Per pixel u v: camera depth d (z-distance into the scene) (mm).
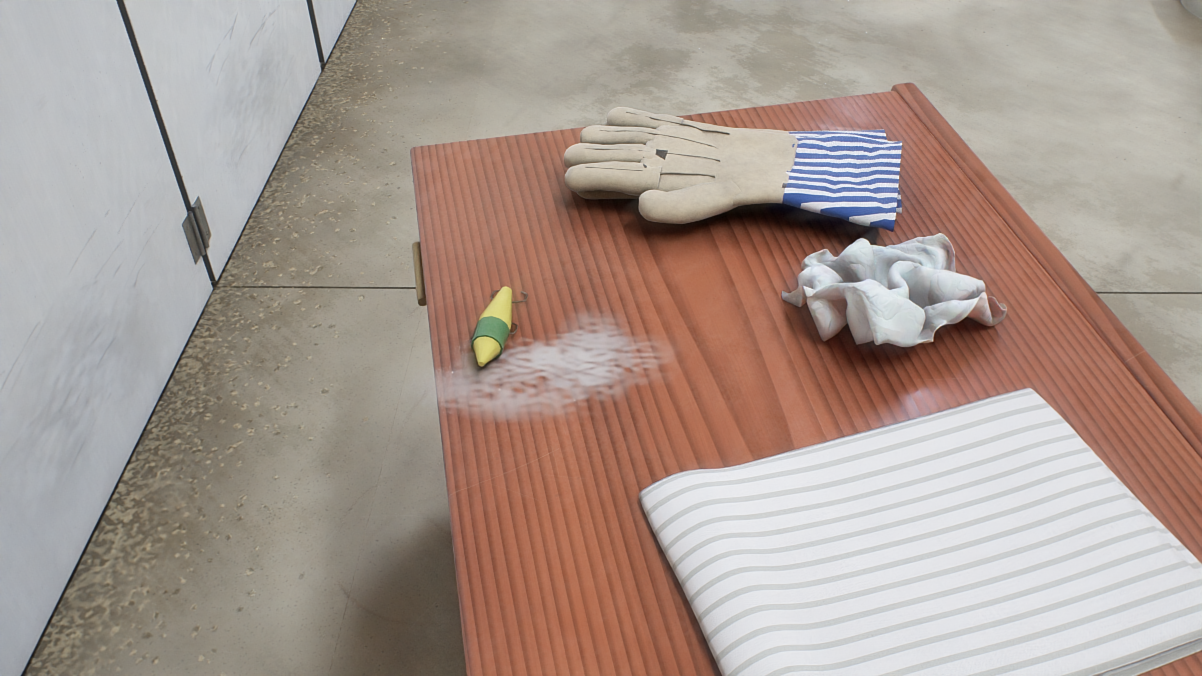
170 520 1146
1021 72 1859
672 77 1872
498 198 828
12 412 966
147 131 1222
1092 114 1746
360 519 1142
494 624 538
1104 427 632
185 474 1195
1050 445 611
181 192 1330
